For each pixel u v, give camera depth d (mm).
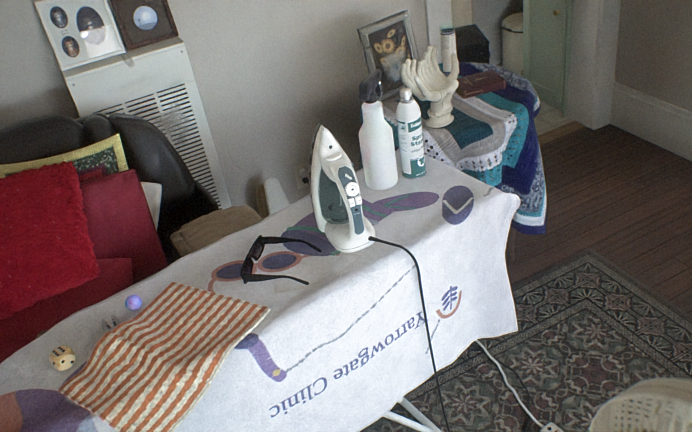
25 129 1974
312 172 1575
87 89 2228
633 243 2833
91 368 1375
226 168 2746
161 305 1521
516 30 3872
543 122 3777
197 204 2507
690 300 2524
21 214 1672
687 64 3098
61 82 2305
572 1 3425
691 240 2796
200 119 2458
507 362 2399
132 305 1504
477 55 3753
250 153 2766
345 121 2907
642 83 3378
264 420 1484
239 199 2842
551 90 3761
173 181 2167
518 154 2401
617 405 906
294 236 1672
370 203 1743
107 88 2256
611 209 3044
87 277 1629
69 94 2335
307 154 2895
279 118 2753
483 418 2221
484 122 2292
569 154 3468
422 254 1576
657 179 3181
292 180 2920
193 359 1348
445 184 1765
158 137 2128
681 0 3002
